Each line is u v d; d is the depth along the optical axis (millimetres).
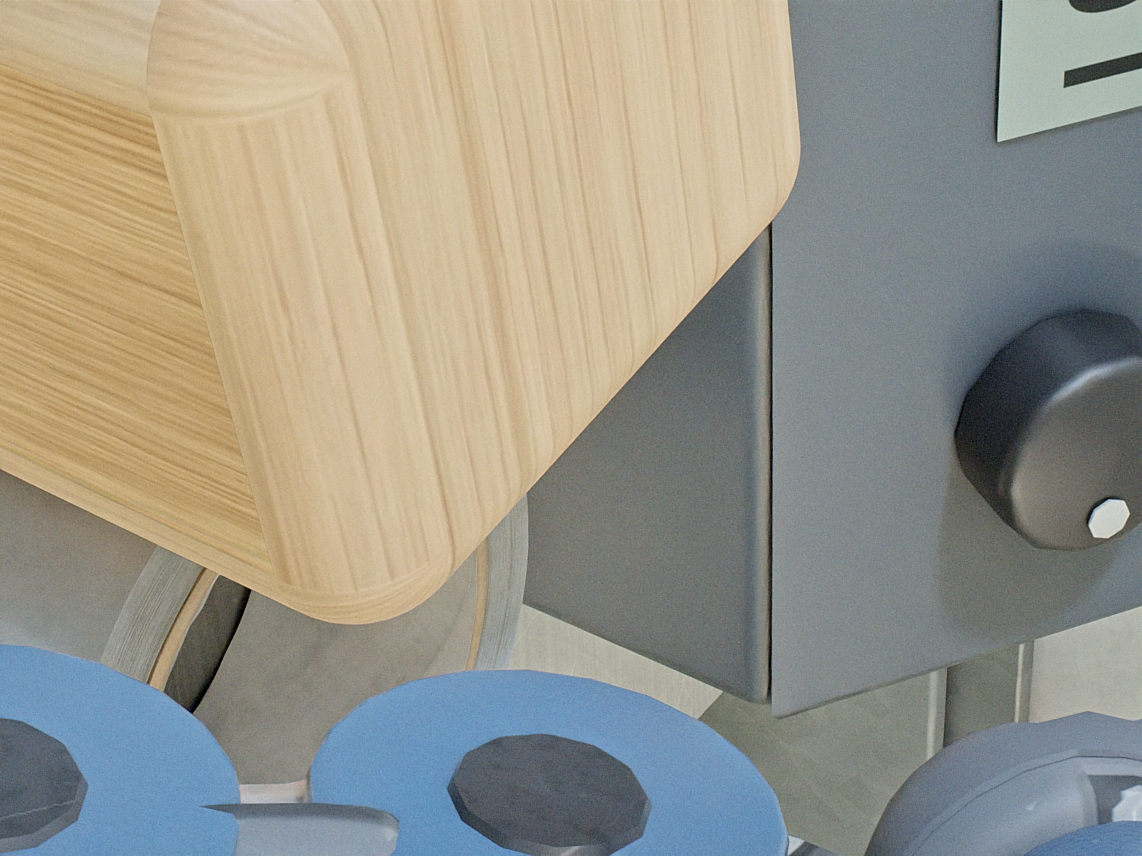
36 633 366
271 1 267
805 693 476
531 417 318
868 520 460
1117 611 491
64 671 120
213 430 301
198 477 309
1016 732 152
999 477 443
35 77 283
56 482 334
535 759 118
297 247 279
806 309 435
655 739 121
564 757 119
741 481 455
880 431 452
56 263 302
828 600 466
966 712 1063
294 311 284
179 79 268
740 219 347
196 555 322
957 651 482
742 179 345
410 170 285
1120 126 437
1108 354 440
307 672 452
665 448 463
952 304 443
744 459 452
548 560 497
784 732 1118
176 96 269
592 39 307
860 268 434
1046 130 432
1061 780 146
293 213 276
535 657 549
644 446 467
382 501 301
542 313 314
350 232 280
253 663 458
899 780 1085
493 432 312
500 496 317
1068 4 421
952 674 1059
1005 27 419
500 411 312
